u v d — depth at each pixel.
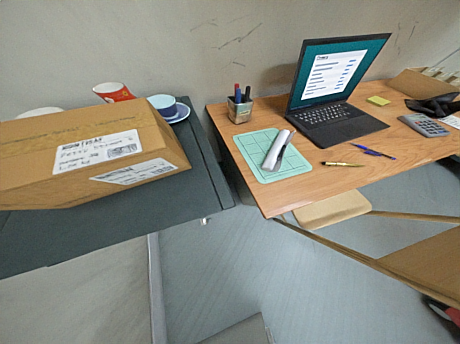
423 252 0.225
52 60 0.273
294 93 0.376
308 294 0.682
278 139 0.352
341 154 0.364
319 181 0.313
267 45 0.367
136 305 0.529
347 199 0.555
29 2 0.206
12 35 0.230
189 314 0.631
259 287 0.693
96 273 0.447
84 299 0.393
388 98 0.552
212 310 0.641
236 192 0.998
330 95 0.440
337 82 0.403
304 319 0.631
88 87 0.337
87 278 0.420
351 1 0.326
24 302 0.298
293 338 0.597
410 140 0.405
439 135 0.408
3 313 0.271
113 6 0.232
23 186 0.131
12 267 0.167
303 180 0.313
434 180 1.106
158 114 0.246
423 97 0.533
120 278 0.514
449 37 0.541
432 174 1.141
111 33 0.261
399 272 0.204
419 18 0.422
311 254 0.783
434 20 0.445
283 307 0.653
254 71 0.431
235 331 0.581
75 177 0.148
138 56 0.307
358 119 0.436
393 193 1.027
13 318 0.278
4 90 0.296
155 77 0.361
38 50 0.255
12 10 0.208
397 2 0.359
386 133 0.421
